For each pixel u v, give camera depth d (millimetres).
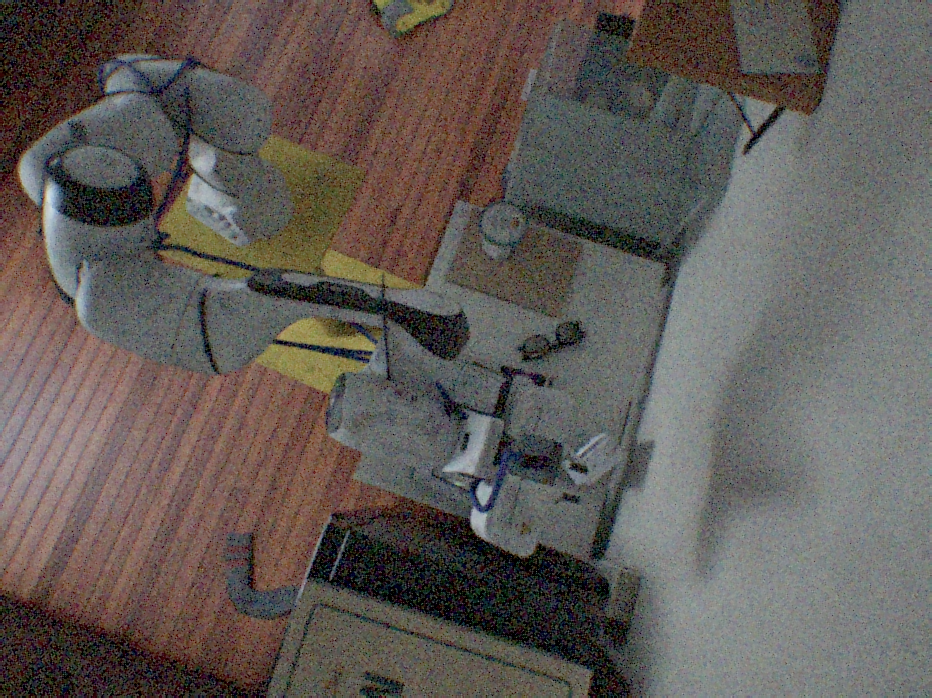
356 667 677
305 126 2190
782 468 556
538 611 739
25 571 1778
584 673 682
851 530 434
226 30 2290
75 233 600
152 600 1765
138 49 2258
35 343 1955
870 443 444
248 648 1739
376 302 644
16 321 1973
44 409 1901
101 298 583
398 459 630
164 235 675
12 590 1761
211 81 830
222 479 1860
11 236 2050
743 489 617
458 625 706
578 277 1154
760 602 519
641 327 1132
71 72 2226
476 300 1137
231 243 1182
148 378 1935
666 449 897
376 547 753
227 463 1873
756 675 489
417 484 1020
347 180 1224
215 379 1941
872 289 506
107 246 619
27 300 1992
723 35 763
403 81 2251
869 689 369
